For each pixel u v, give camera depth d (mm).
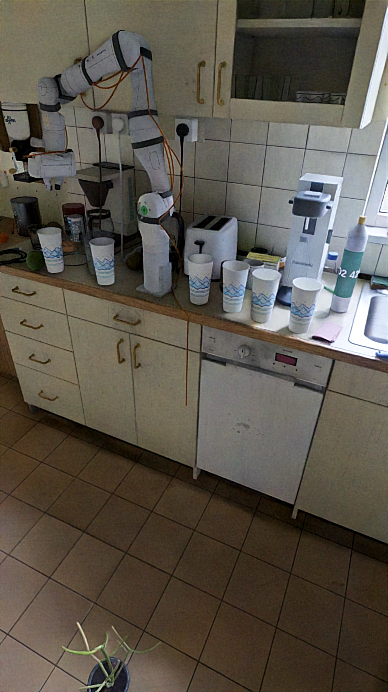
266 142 1542
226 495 1821
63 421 2170
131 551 1593
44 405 2074
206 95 1248
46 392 2005
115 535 1646
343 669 1297
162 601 1446
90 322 1617
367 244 1575
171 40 1212
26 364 1955
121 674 1192
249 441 1580
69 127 1856
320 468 1496
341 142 1440
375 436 1323
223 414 1565
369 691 1253
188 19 1166
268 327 1296
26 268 1614
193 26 1170
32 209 1957
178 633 1365
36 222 1998
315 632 1381
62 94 1295
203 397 1564
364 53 1042
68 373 1850
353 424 1335
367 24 1011
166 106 1315
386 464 1361
